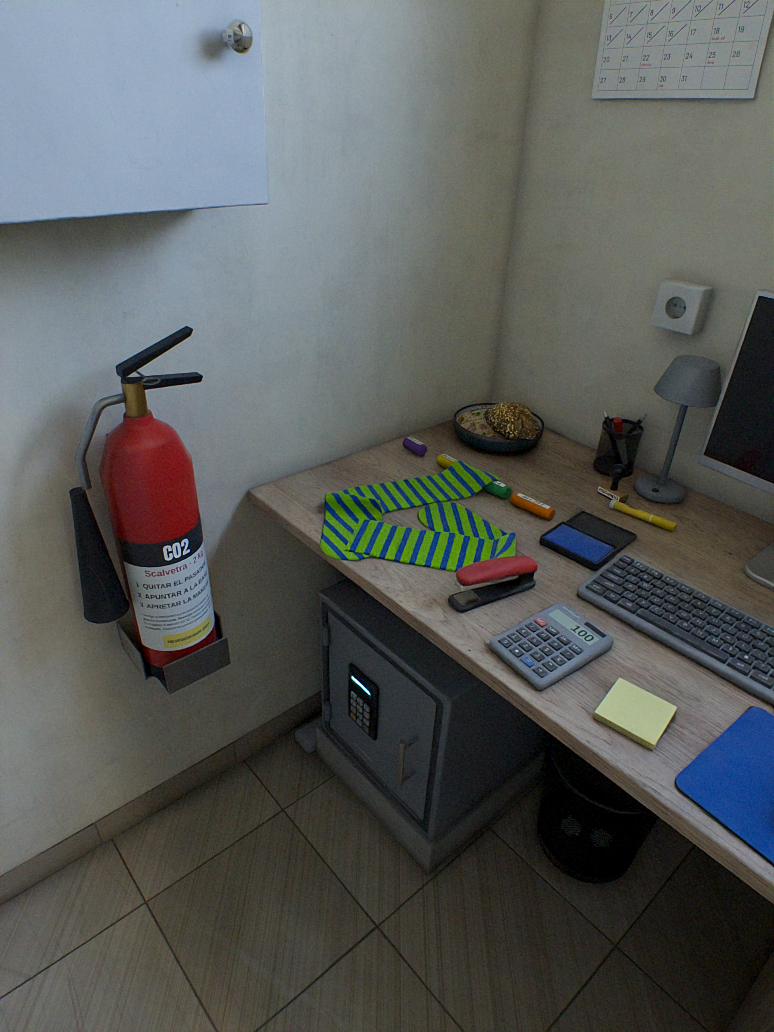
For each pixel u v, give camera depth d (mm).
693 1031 1105
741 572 1044
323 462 1331
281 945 1214
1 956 1171
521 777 1466
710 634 886
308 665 1587
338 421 1310
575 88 1197
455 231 1300
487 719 1214
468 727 1171
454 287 1366
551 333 1422
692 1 996
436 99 1134
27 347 871
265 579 1364
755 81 970
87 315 905
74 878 1305
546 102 1250
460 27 1102
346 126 1043
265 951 1204
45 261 840
